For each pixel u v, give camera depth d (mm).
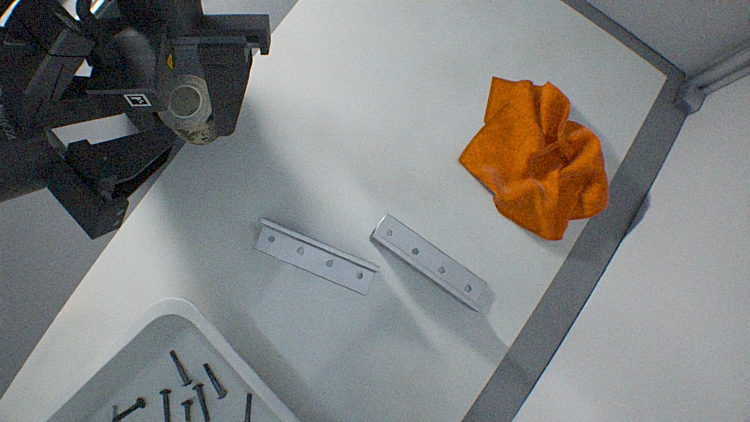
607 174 579
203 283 555
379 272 559
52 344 542
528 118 566
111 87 241
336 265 552
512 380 542
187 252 560
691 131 558
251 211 568
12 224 564
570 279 560
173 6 280
